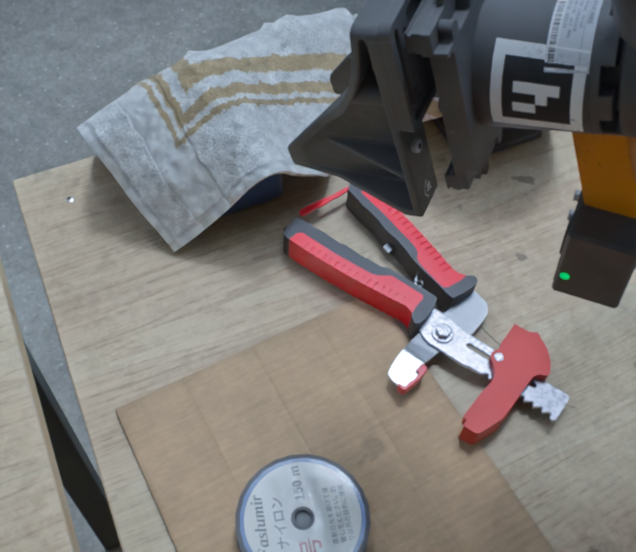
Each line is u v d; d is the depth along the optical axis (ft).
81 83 6.010
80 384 1.939
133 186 2.075
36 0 6.540
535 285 2.108
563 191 2.286
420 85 1.067
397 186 1.250
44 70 6.084
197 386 1.926
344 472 1.734
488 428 1.812
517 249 2.172
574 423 1.893
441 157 2.354
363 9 1.002
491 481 1.802
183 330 2.024
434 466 1.821
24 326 4.846
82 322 2.034
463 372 1.965
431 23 0.981
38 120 5.795
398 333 2.012
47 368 4.691
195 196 2.042
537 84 1.028
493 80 1.053
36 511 1.568
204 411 1.891
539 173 2.323
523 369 1.895
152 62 6.143
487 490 1.791
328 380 1.938
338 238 2.187
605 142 1.124
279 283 2.105
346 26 2.224
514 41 1.027
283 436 1.858
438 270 2.042
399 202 1.228
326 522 1.674
